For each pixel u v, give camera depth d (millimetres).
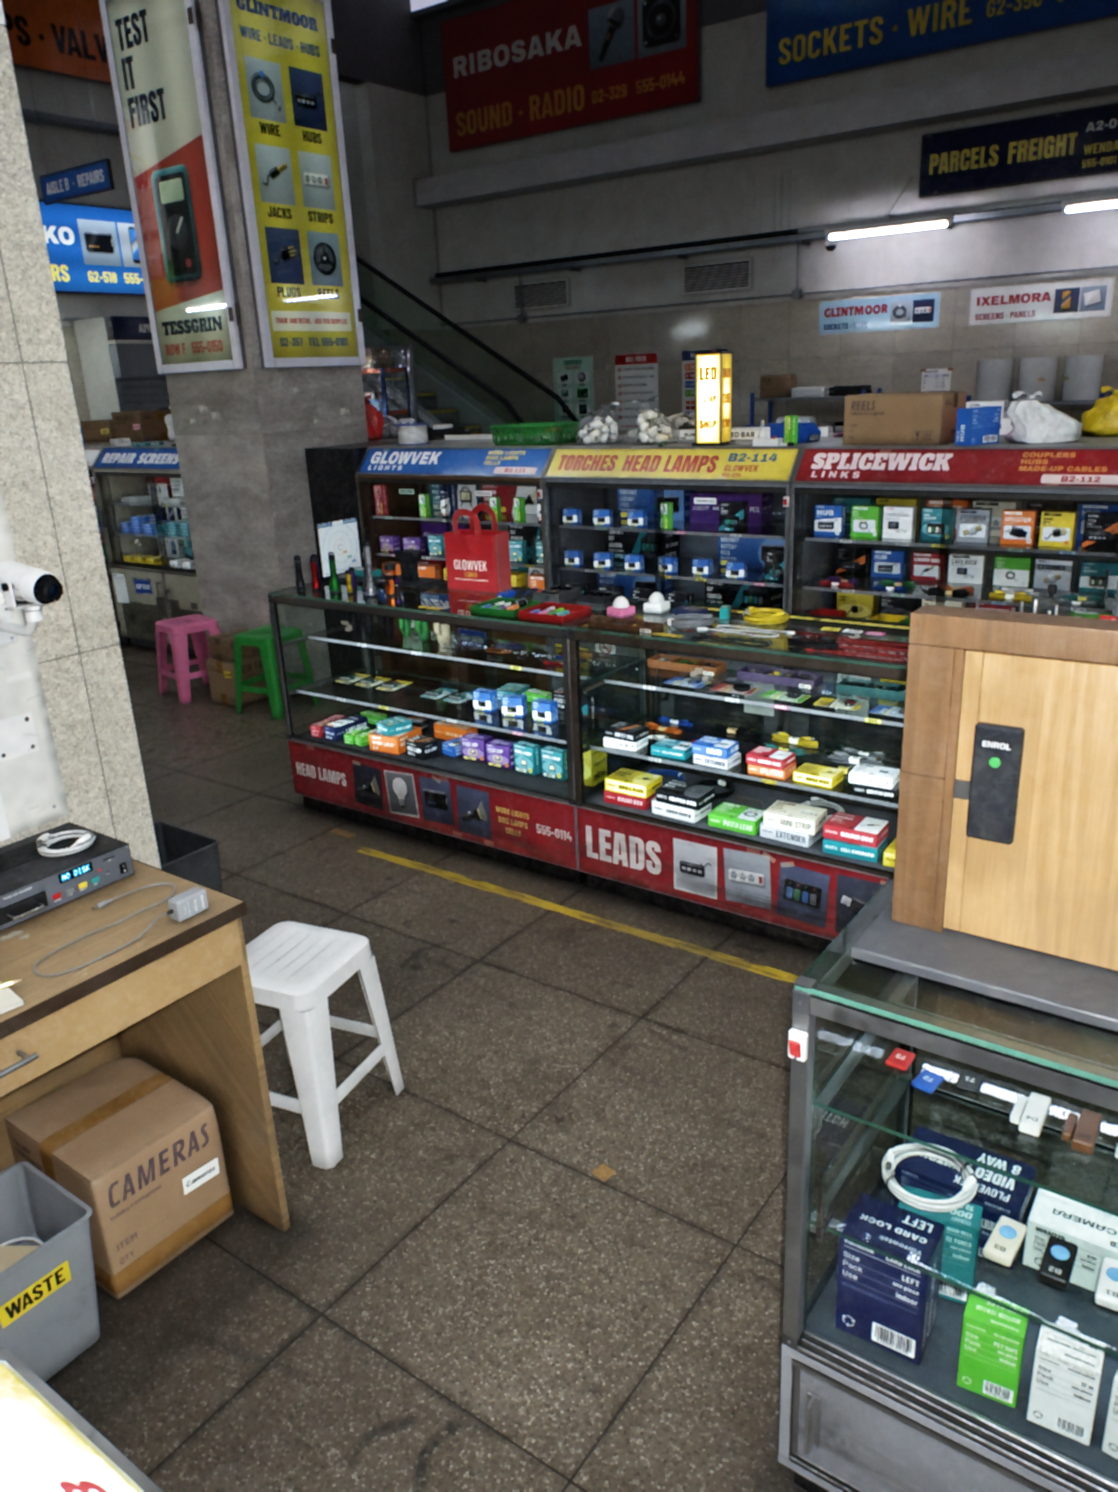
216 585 6484
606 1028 2966
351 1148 2545
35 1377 533
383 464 5829
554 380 13751
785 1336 1608
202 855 2908
